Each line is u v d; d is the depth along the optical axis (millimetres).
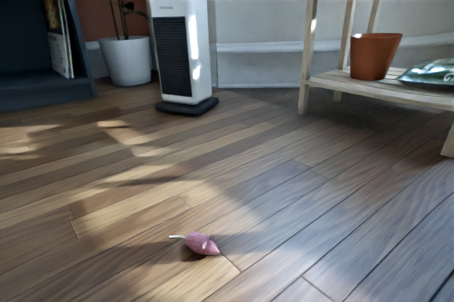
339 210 524
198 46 949
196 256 438
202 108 1013
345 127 871
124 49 1347
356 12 1173
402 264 414
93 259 441
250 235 474
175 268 420
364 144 762
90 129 932
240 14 1225
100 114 1065
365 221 495
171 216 525
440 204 532
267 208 536
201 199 568
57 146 822
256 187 599
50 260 444
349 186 591
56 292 395
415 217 501
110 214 537
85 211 548
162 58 983
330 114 978
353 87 826
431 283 391
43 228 510
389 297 371
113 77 1437
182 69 965
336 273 402
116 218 526
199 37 945
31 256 454
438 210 518
